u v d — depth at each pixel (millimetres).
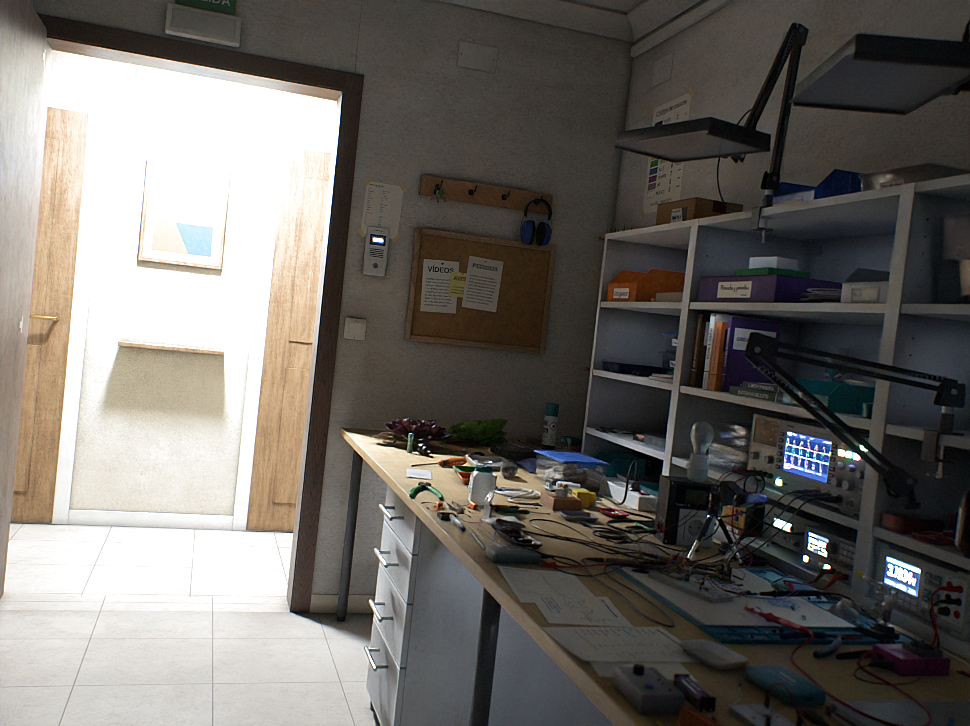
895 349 1746
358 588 3746
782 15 2883
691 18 3409
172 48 3401
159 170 4645
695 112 3357
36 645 3079
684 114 3434
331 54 3572
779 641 1483
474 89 3743
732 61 3143
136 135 4623
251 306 4837
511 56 3778
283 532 4947
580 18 3817
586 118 3889
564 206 3888
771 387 2199
